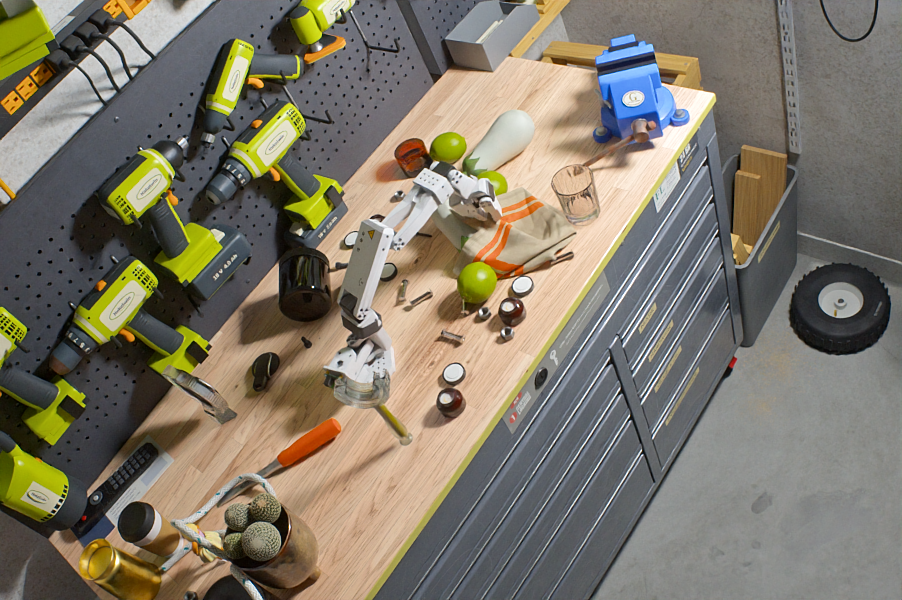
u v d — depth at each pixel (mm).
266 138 1382
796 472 1889
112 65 1231
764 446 1958
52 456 1311
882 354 1985
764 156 1994
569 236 1354
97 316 1236
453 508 1207
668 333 1640
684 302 1656
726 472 1953
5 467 1190
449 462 1178
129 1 1192
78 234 1235
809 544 1776
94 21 1128
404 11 1653
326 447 1268
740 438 1993
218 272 1371
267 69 1360
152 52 1277
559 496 1484
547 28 2065
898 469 1800
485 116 1625
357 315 1228
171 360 1365
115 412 1388
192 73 1302
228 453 1327
